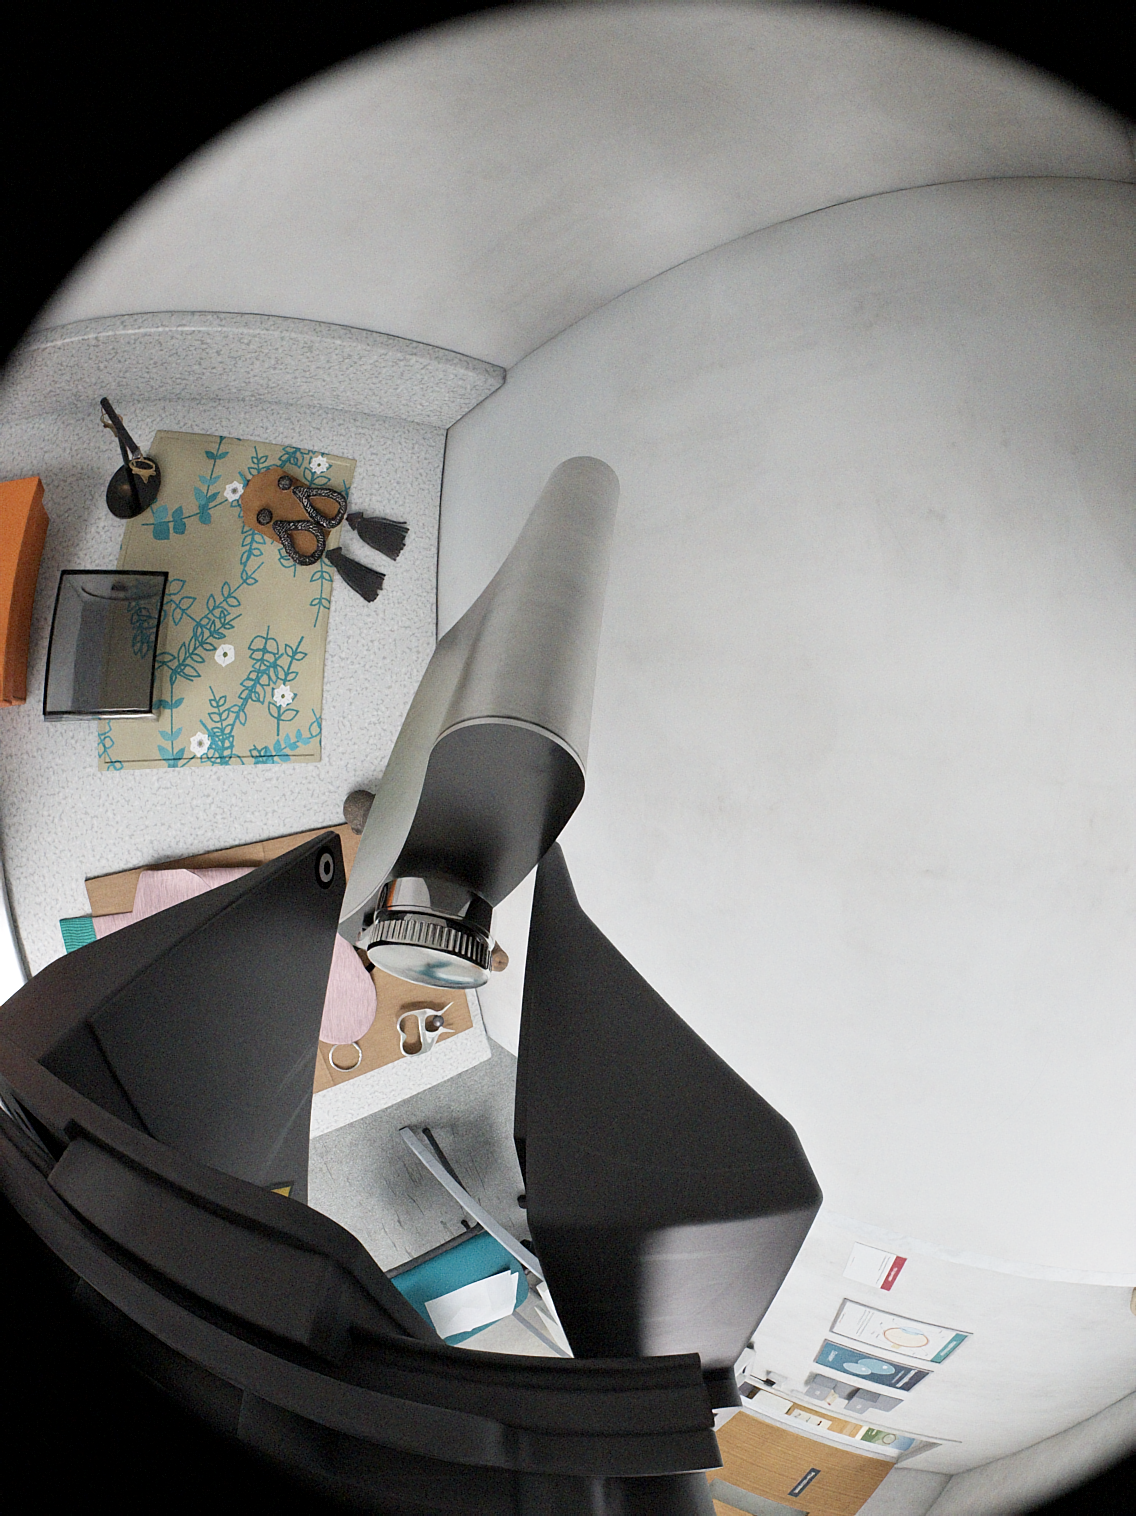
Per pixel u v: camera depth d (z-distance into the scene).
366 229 0.121
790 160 0.114
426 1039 0.387
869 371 0.167
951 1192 0.194
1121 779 0.142
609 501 0.115
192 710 0.241
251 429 0.228
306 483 0.277
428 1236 1.206
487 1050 0.454
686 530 0.237
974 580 0.164
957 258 0.124
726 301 0.196
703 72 0.057
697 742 0.252
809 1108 0.242
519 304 0.230
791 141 0.100
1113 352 0.102
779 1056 0.249
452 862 0.082
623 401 0.247
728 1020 0.267
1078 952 0.157
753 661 0.227
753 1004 0.255
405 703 0.378
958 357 0.143
